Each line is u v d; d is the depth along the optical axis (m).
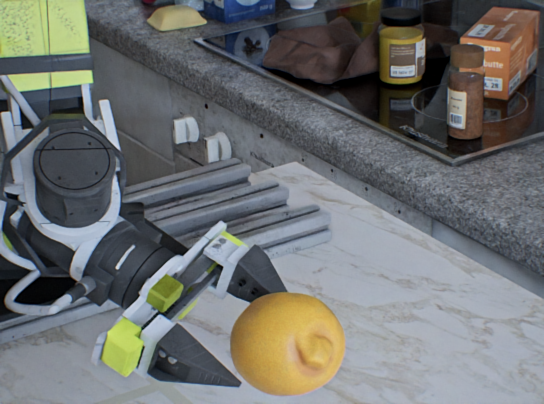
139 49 2.136
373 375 1.172
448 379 1.163
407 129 1.763
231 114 1.996
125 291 1.043
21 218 1.061
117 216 1.070
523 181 1.625
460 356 1.195
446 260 1.354
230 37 2.112
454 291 1.298
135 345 0.989
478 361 1.187
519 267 1.554
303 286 1.315
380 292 1.300
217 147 2.022
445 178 1.639
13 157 1.034
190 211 1.405
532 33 1.905
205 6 2.221
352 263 1.354
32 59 1.082
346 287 1.311
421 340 1.220
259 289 1.069
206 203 1.414
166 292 1.024
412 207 1.661
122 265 1.042
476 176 1.641
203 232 1.400
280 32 2.027
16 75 1.086
